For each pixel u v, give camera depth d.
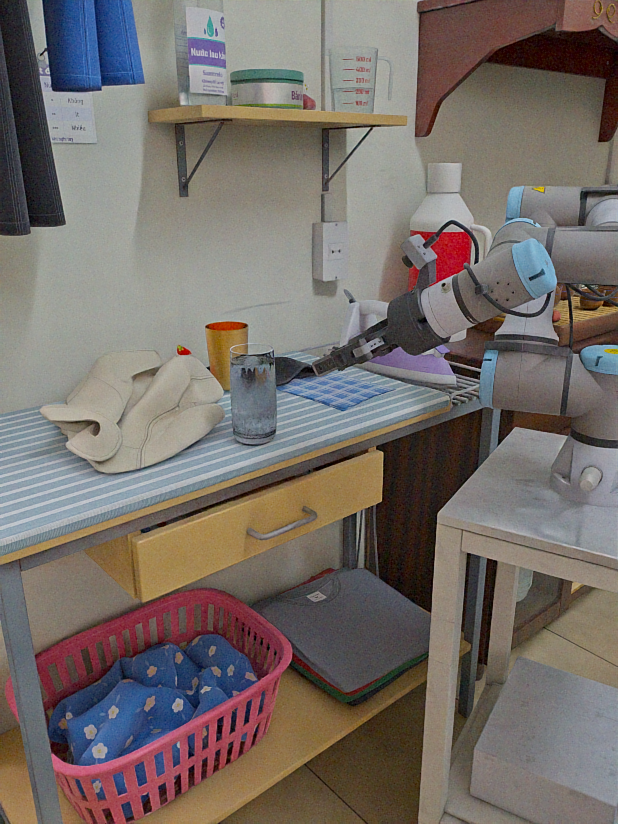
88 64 0.837
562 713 1.193
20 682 0.838
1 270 1.118
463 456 1.560
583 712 1.195
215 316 1.403
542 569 0.903
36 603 1.308
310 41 1.383
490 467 1.100
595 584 0.872
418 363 1.356
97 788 1.108
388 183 1.618
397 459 1.725
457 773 1.200
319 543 1.783
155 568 0.905
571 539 0.888
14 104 0.784
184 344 1.373
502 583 1.337
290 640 1.457
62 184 1.145
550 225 0.978
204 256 1.352
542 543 0.891
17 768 1.234
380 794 1.420
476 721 1.311
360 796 1.416
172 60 1.211
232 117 1.120
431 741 1.084
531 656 1.813
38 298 1.167
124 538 0.899
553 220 0.978
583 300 1.711
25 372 1.184
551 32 1.784
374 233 1.630
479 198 1.845
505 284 0.751
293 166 1.433
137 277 1.272
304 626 1.495
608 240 0.783
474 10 1.445
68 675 1.298
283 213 1.447
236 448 1.006
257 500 0.991
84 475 0.921
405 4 1.515
